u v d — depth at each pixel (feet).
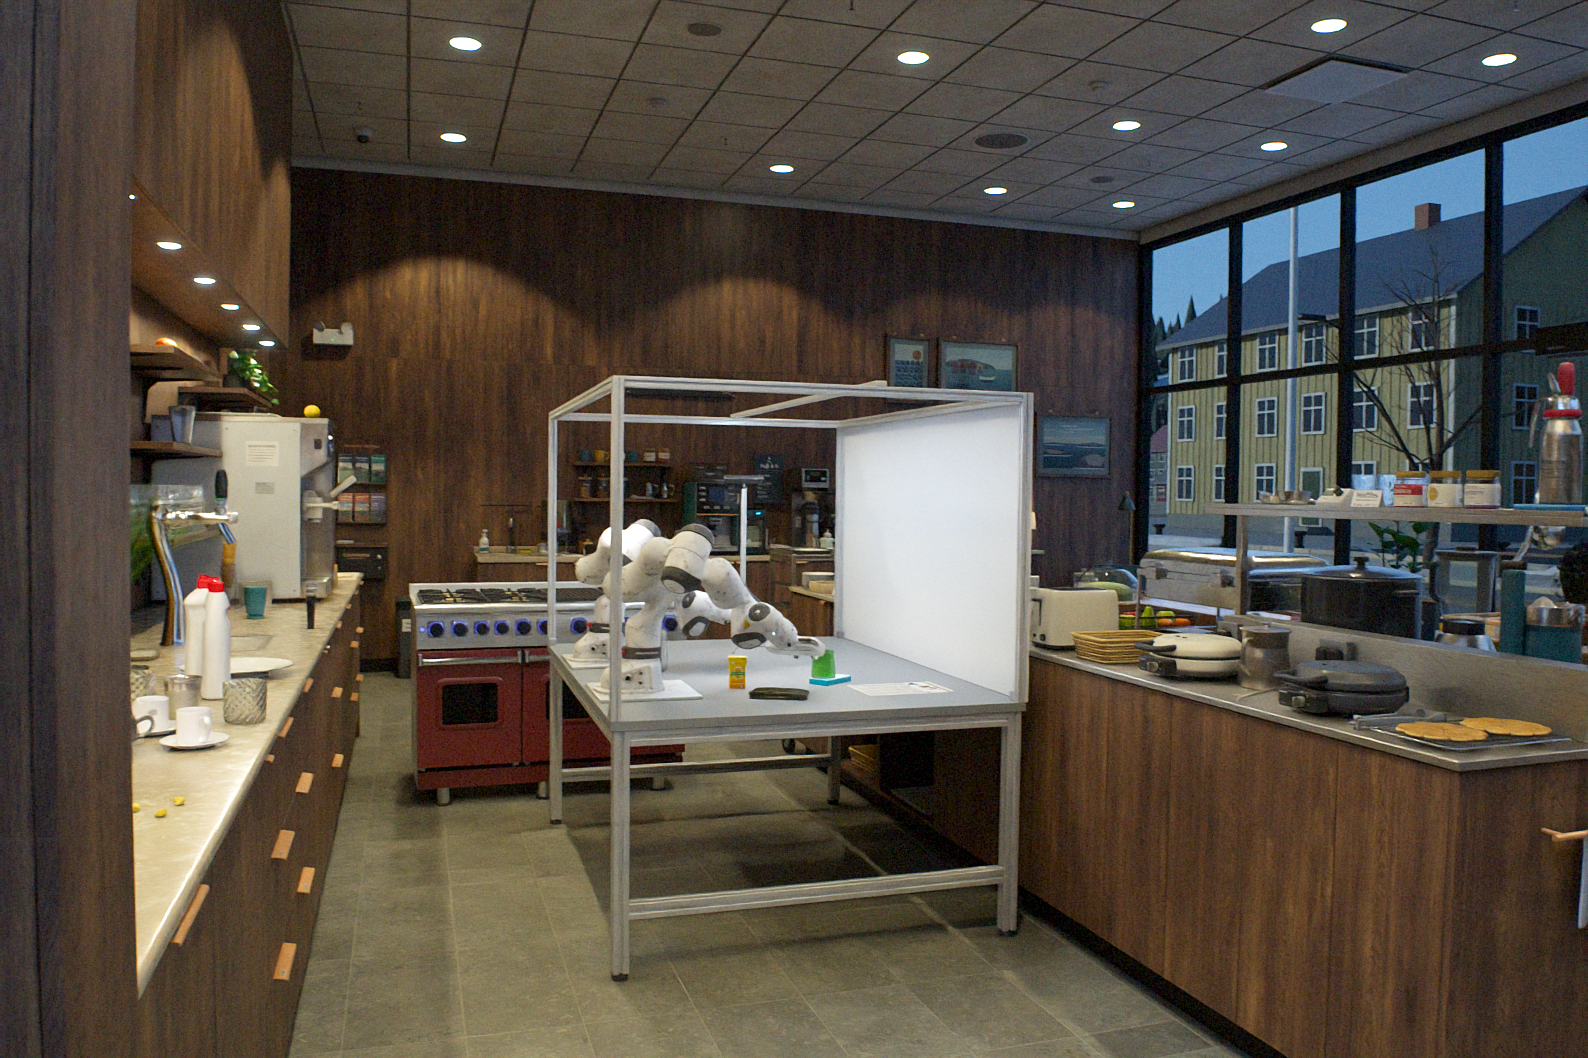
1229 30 19.793
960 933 12.213
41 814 2.699
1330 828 8.338
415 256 28.985
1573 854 7.646
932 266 33.291
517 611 16.934
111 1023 3.151
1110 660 11.424
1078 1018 10.204
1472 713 8.674
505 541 29.881
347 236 28.476
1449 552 9.882
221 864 5.729
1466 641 9.817
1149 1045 9.687
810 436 32.321
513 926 12.234
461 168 29.255
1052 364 34.573
